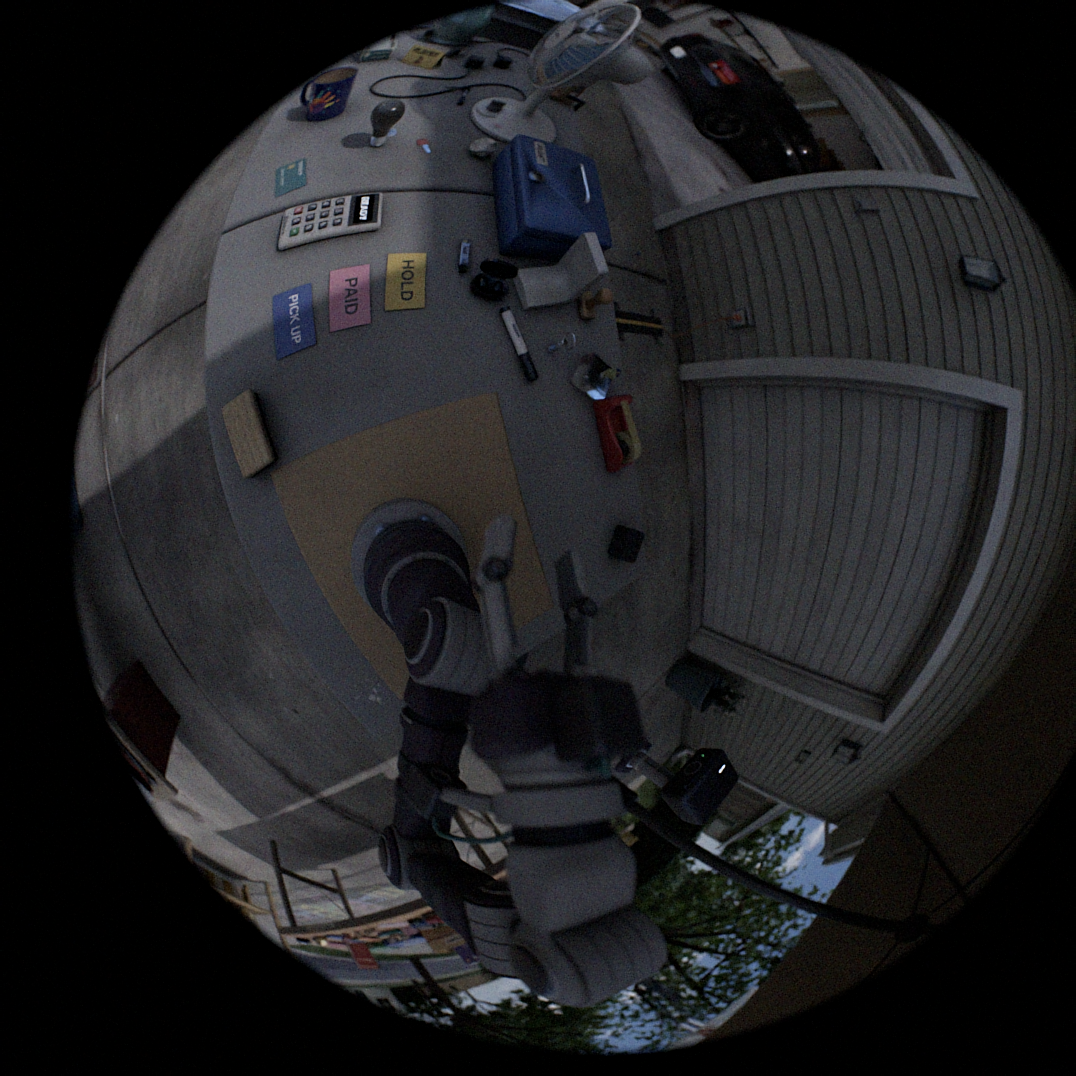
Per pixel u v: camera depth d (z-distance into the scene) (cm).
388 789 98.2
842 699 176.2
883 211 45.8
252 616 57.1
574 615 16.0
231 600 50.3
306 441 25.8
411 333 31.8
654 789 387.4
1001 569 62.0
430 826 11.7
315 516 28.5
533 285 39.2
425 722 15.8
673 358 184.3
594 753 6.9
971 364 53.6
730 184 205.5
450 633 17.7
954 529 98.4
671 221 134.4
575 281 39.0
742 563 239.0
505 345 42.0
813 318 113.5
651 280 155.4
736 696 237.9
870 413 125.7
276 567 24.8
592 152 94.4
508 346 42.3
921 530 118.8
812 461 167.2
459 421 40.4
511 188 26.7
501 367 42.6
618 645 206.6
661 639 248.5
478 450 43.6
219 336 11.1
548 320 45.6
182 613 30.7
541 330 45.3
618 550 66.9
